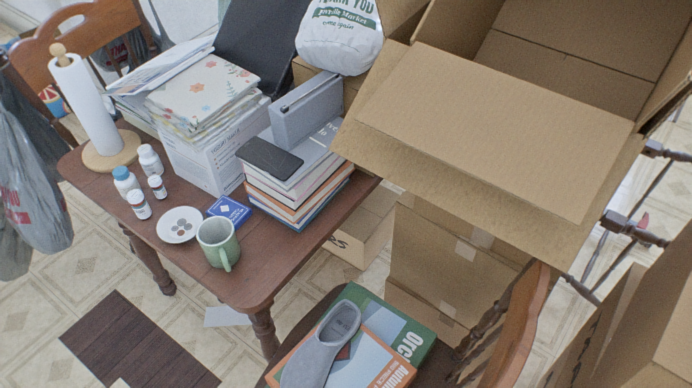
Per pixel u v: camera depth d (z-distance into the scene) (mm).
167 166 1314
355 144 622
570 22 761
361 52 980
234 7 1276
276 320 1811
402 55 619
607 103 722
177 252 1133
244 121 1170
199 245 1145
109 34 1548
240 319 1816
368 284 1899
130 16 1578
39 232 1366
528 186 476
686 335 583
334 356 1118
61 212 1394
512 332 807
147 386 1667
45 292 1911
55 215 1377
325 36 1001
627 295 990
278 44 1212
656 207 2108
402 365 1128
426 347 1203
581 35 752
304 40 1035
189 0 2570
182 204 1227
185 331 1791
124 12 1559
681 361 563
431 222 1150
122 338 1782
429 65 572
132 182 1204
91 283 1932
